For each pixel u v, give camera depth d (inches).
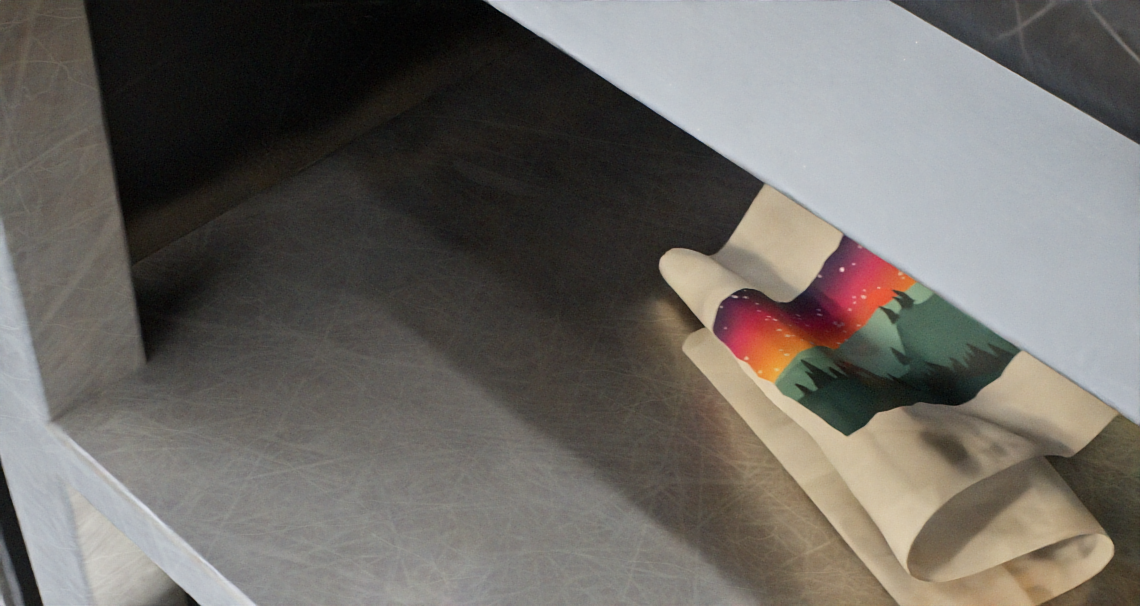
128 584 21.97
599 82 23.40
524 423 19.29
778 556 18.43
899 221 7.98
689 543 18.42
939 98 7.39
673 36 8.34
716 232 21.67
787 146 8.22
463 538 18.16
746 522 18.69
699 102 8.48
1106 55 4.99
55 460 19.07
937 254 7.93
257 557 17.74
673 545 18.38
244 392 19.17
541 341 20.14
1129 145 6.84
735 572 18.23
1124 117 5.06
